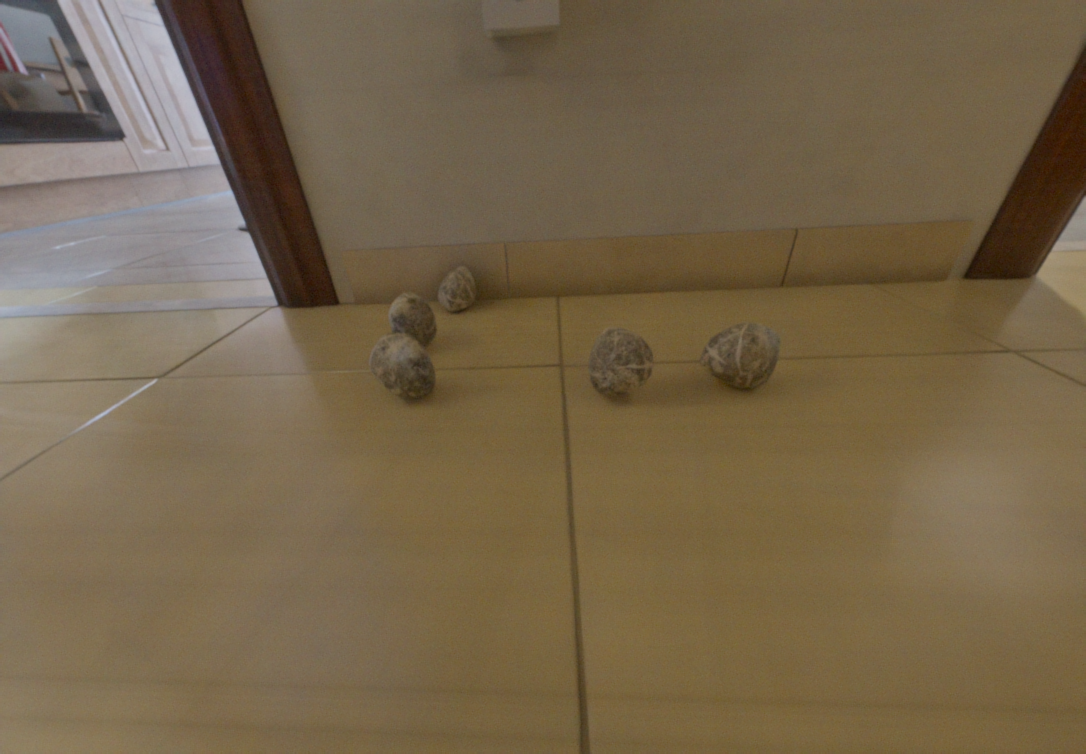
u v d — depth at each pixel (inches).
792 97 18.85
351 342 20.12
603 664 7.46
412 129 19.99
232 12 17.58
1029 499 10.04
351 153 20.64
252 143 20.06
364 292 24.26
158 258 38.82
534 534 9.93
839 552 9.10
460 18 17.71
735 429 12.91
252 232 22.91
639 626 7.99
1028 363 15.22
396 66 18.68
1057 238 21.79
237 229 50.59
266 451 13.20
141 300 27.82
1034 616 7.76
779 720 6.63
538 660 7.56
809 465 11.41
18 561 10.06
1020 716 6.51
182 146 79.61
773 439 12.41
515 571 9.12
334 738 6.73
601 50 18.15
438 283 23.82
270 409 15.31
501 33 17.18
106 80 66.16
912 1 16.98
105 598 9.09
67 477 12.63
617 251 22.52
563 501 10.77
